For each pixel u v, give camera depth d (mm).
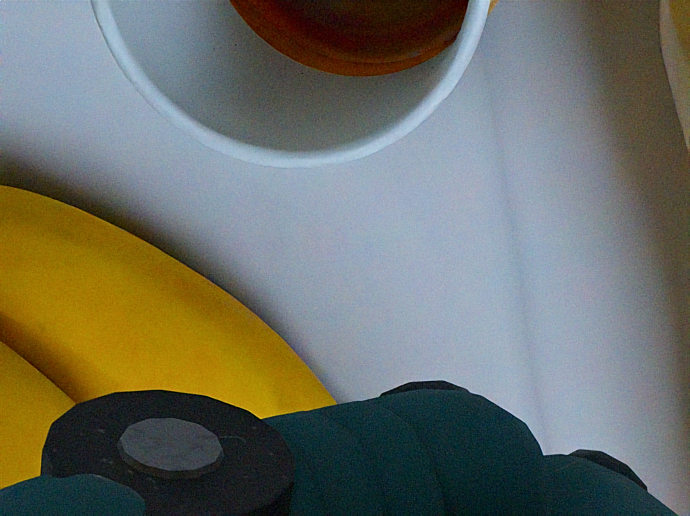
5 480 333
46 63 376
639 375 352
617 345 352
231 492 122
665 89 332
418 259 361
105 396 131
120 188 380
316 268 370
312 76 323
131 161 377
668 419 353
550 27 336
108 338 353
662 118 334
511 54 340
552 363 358
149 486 122
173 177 375
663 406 352
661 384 351
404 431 132
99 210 383
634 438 357
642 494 147
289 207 367
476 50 342
